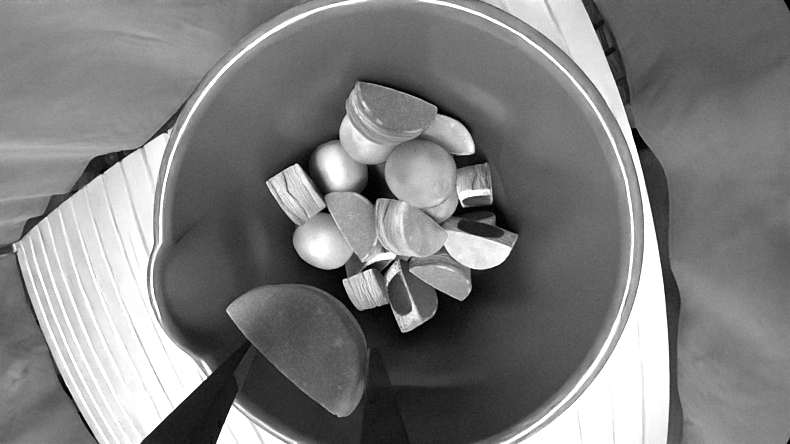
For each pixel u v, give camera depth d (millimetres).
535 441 481
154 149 497
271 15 344
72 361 611
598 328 215
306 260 391
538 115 246
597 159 207
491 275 420
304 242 378
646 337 436
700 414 365
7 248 566
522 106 256
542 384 239
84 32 229
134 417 598
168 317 255
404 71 295
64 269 570
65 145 363
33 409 518
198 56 360
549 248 307
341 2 200
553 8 394
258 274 344
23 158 361
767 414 196
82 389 621
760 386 225
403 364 356
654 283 424
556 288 283
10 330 531
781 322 191
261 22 345
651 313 430
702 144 291
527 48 192
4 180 352
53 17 181
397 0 196
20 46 178
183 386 565
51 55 223
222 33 323
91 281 559
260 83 248
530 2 397
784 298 188
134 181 511
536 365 259
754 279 239
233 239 317
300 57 244
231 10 296
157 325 544
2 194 370
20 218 503
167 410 575
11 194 393
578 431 482
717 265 305
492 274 419
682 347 413
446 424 266
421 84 319
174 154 230
